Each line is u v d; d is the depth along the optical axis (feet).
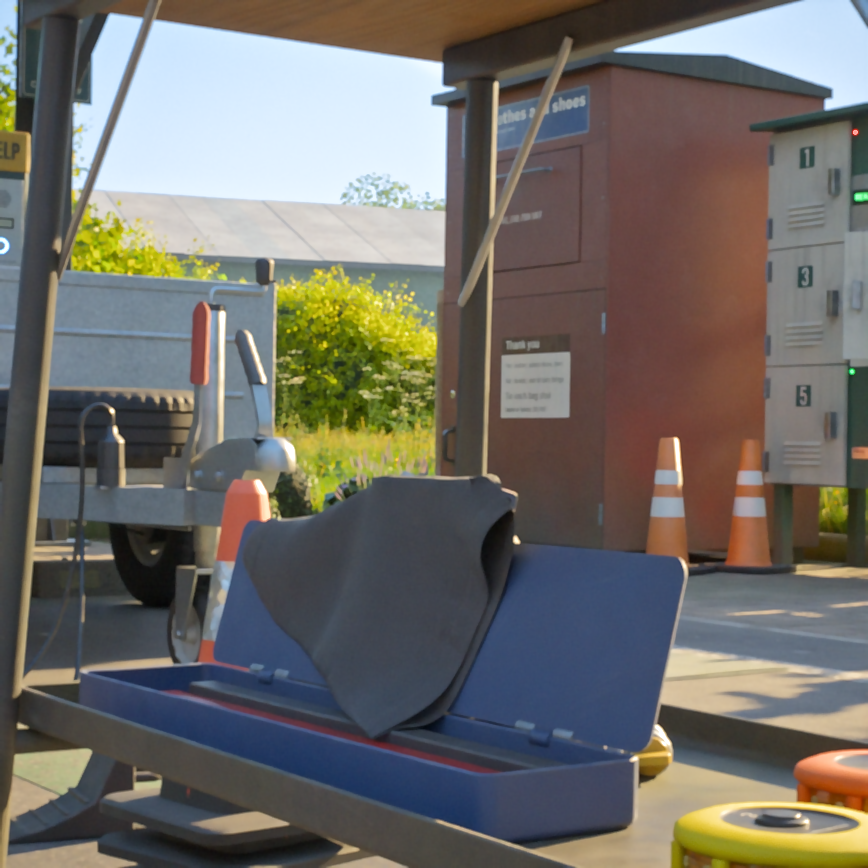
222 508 10.037
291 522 4.215
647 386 21.759
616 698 3.233
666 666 3.162
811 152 21.335
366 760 3.210
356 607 3.853
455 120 24.088
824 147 21.166
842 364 20.989
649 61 21.655
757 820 2.645
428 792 3.059
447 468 24.128
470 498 3.632
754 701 10.483
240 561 4.392
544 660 3.415
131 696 3.946
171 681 4.308
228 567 5.837
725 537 22.442
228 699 4.069
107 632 13.628
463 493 3.660
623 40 4.195
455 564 3.671
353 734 3.660
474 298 4.707
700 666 12.009
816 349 21.227
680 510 20.868
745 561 21.272
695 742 3.990
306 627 4.070
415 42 4.713
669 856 2.920
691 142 22.102
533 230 22.616
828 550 23.621
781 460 21.679
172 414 11.187
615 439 21.502
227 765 3.339
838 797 3.040
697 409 22.183
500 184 23.207
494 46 4.584
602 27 4.230
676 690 10.901
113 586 16.808
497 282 23.254
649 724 3.151
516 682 3.461
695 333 22.158
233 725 3.589
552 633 3.418
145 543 16.036
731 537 21.455
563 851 2.944
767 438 21.881
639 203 21.673
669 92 21.910
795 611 16.359
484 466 4.767
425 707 3.582
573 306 21.956
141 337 12.816
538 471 22.484
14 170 22.969
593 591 3.359
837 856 2.486
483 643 3.572
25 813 6.812
